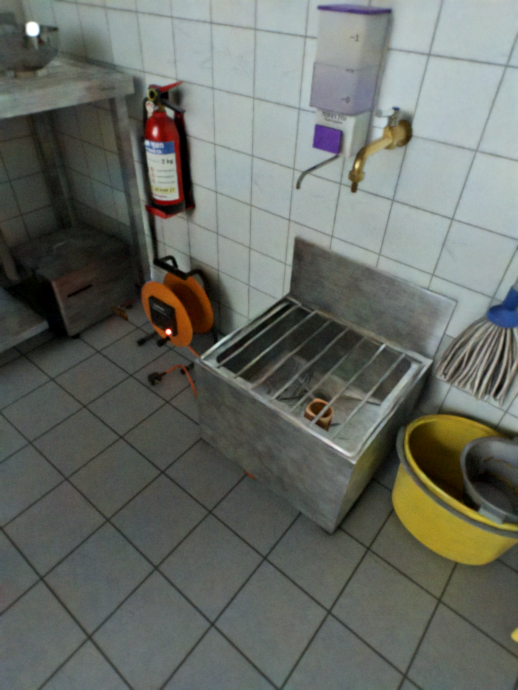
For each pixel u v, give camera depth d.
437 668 0.989
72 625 1.025
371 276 1.210
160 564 1.135
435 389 1.282
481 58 0.824
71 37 1.511
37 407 1.506
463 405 1.248
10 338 1.467
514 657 1.010
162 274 1.905
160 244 1.800
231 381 1.123
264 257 1.455
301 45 1.025
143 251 1.748
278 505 1.269
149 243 1.847
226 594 1.087
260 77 1.133
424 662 0.996
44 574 1.106
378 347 1.267
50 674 0.955
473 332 1.048
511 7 0.762
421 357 1.232
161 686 0.946
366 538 1.206
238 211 1.425
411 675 0.977
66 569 1.117
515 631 1.028
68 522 1.209
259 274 1.512
